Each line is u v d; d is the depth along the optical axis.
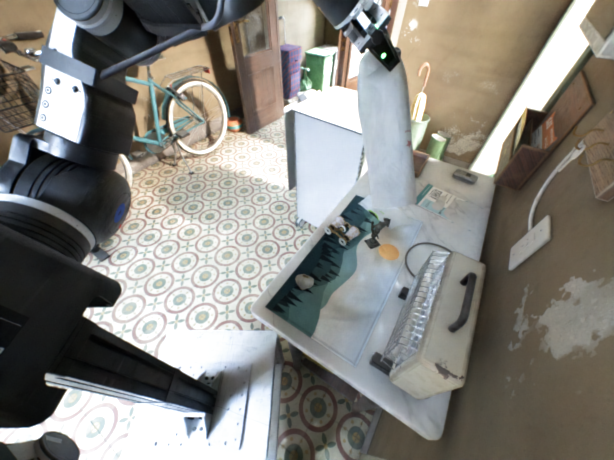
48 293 0.227
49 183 0.263
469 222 0.821
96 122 0.268
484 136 2.075
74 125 0.261
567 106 0.668
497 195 0.931
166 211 1.954
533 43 1.603
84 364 0.308
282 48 2.892
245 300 1.467
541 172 0.641
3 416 0.200
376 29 0.250
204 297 1.474
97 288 0.280
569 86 0.730
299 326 0.576
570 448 0.244
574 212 0.424
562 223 0.442
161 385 0.458
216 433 0.689
